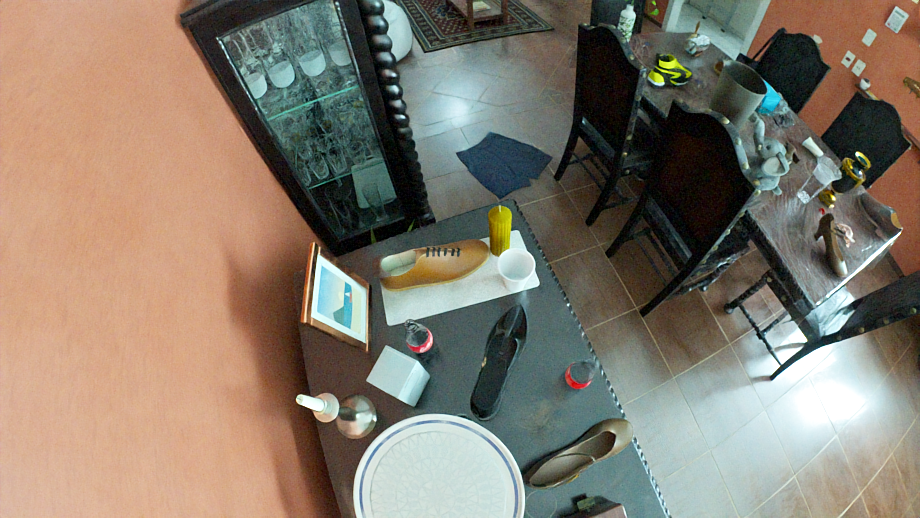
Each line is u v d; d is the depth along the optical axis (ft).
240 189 2.704
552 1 12.351
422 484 1.775
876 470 3.991
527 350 2.508
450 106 8.701
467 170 7.561
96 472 0.700
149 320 1.270
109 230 1.116
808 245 3.568
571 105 8.632
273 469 1.839
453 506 1.710
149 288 1.328
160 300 1.391
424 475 1.800
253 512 1.453
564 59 9.826
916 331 5.197
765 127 4.669
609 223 6.814
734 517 4.133
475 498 1.735
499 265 2.519
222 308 1.975
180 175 1.805
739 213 3.229
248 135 3.118
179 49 1.894
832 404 4.773
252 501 1.494
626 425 2.116
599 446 2.145
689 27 11.627
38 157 0.723
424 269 2.584
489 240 2.763
